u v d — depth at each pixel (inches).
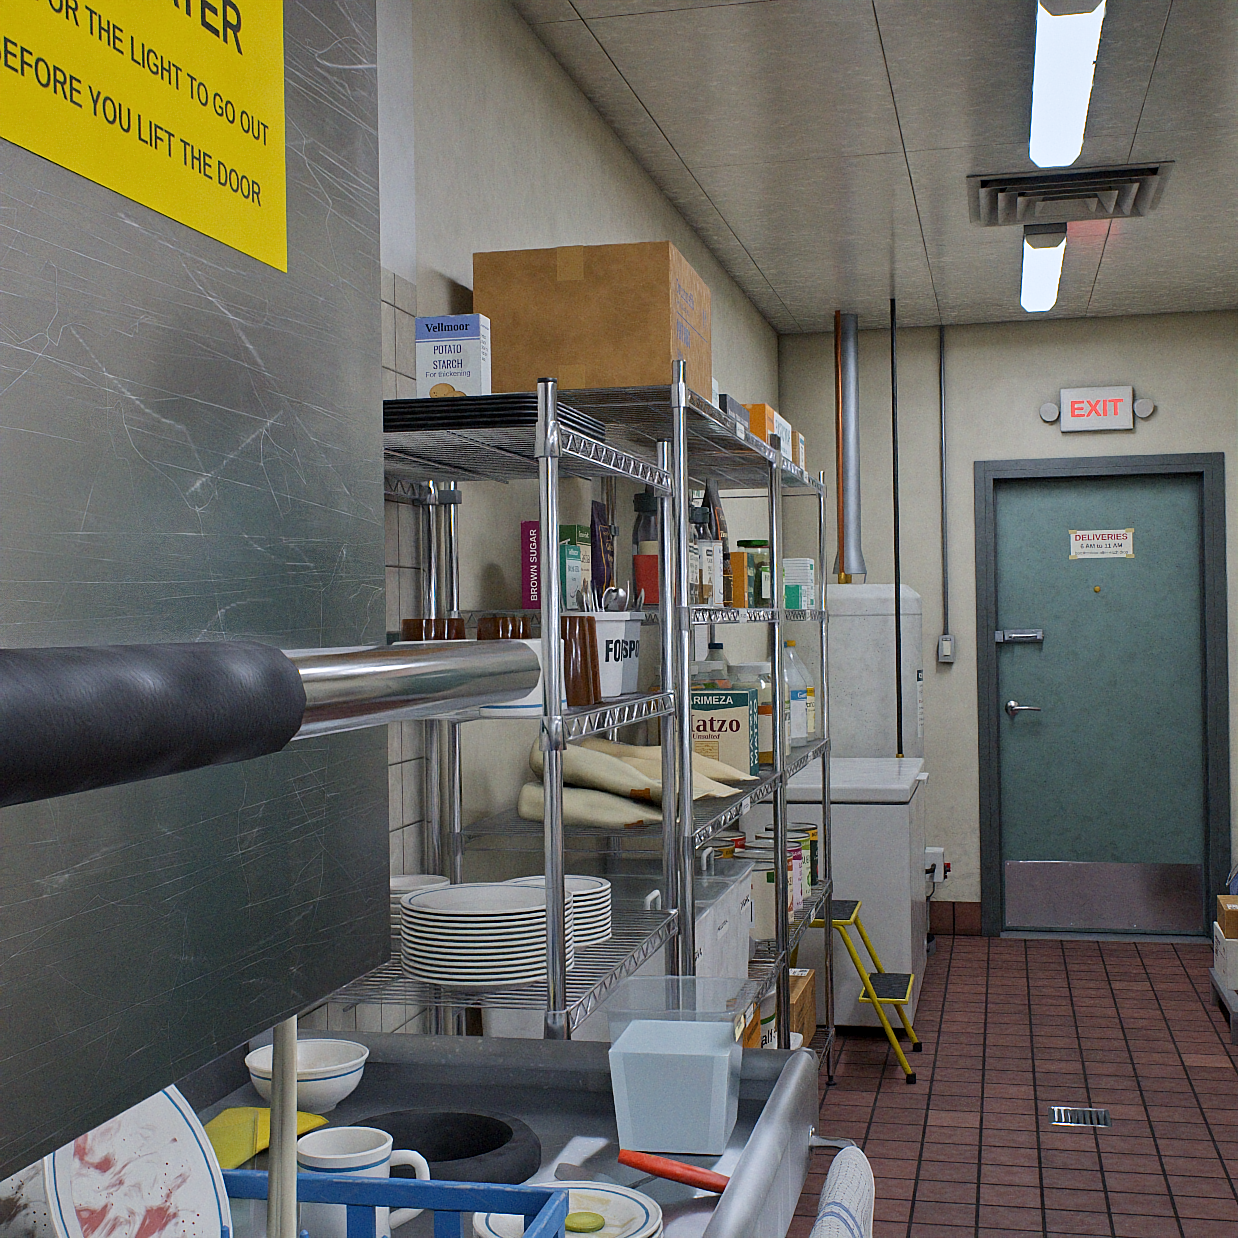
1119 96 163.35
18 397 17.01
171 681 14.41
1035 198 205.02
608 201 169.28
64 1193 46.92
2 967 16.59
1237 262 242.14
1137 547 287.34
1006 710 292.01
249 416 22.22
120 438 18.96
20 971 16.89
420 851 112.01
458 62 122.66
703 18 140.24
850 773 237.36
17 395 16.99
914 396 291.88
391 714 20.10
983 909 288.89
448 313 119.49
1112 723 288.29
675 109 165.07
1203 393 281.17
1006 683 292.27
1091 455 285.23
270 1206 27.68
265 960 22.43
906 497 292.21
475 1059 77.22
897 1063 207.96
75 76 18.14
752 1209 55.55
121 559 18.94
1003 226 211.92
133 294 19.30
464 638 99.18
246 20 22.30
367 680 19.02
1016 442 288.01
